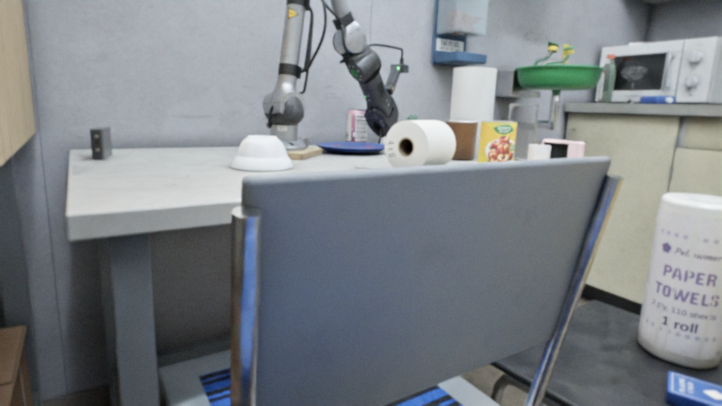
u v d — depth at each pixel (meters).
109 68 1.082
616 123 1.873
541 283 0.485
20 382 0.877
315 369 0.349
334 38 1.132
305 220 0.298
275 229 0.288
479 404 0.642
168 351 1.221
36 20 0.993
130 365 0.579
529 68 1.564
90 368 1.183
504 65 1.796
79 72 1.052
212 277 1.314
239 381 0.302
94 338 1.175
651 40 2.291
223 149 1.177
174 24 1.139
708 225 0.705
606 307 0.980
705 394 0.652
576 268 0.510
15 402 0.798
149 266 0.569
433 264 0.381
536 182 0.418
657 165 1.752
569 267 0.505
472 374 1.491
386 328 0.377
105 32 1.065
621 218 1.885
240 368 0.298
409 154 0.854
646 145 1.781
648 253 1.805
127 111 1.119
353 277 0.338
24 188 1.037
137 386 0.589
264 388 0.328
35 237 1.065
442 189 0.356
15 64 0.752
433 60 1.591
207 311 1.325
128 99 1.116
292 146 1.042
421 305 0.391
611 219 1.921
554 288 0.503
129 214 0.511
